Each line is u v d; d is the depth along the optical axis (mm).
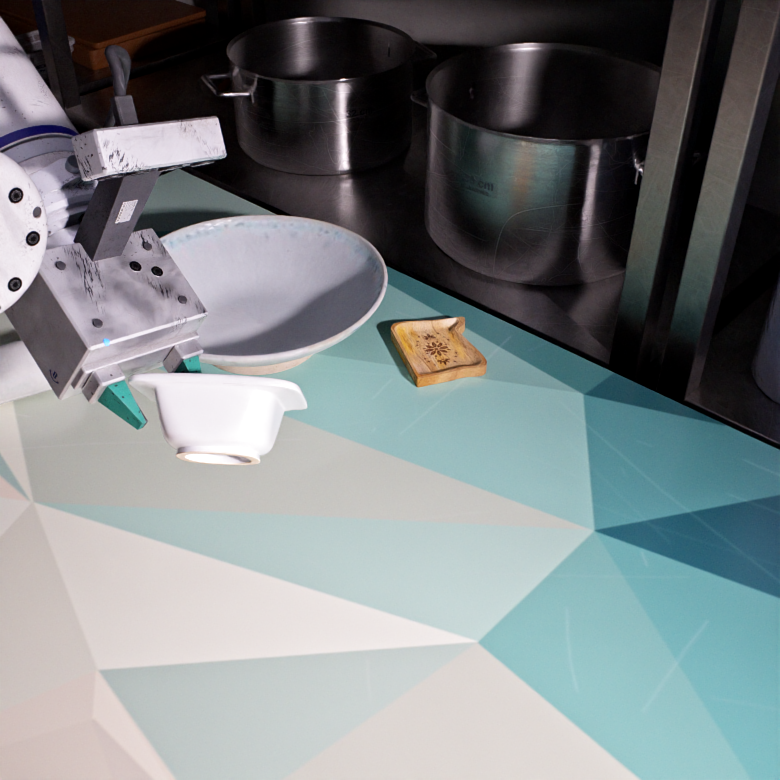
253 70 1741
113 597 859
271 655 811
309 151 1583
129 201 594
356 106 1548
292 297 1201
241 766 731
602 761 735
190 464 996
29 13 2131
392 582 873
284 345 1122
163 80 1956
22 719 763
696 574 880
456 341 1151
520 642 821
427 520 933
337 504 950
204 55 2129
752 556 897
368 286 1138
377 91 1553
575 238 1290
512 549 904
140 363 642
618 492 964
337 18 1754
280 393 633
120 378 611
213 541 912
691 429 1039
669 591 864
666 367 1141
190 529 924
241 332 1142
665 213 1045
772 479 978
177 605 852
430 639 823
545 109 1539
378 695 780
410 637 825
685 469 990
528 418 1054
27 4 2182
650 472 986
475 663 804
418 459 1002
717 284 1057
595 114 1516
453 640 823
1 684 788
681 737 751
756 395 1152
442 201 1357
